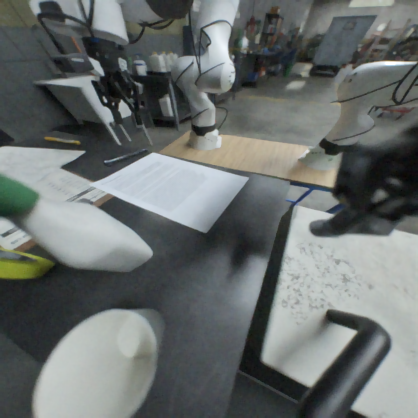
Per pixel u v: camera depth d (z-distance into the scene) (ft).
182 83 1.788
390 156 0.242
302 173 2.104
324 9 31.504
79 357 0.422
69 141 1.610
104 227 0.480
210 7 1.356
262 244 0.840
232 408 0.685
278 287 0.908
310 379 0.657
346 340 0.744
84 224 0.427
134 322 0.594
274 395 0.918
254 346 0.812
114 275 0.724
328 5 30.947
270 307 0.855
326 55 20.215
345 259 1.024
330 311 0.803
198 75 1.635
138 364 0.493
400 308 0.836
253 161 2.311
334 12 31.386
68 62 0.780
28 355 0.546
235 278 0.718
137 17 0.930
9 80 3.887
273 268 1.100
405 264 1.000
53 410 0.323
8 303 0.645
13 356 0.522
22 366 0.502
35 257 0.740
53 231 0.378
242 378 0.960
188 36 7.678
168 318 0.612
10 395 0.416
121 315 0.538
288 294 0.879
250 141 2.782
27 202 0.323
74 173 1.268
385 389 0.639
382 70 1.248
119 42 0.894
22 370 0.490
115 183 1.189
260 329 0.841
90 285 0.694
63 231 0.390
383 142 0.270
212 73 1.565
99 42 0.837
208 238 0.864
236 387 0.845
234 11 1.428
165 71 6.284
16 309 0.630
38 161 1.381
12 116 4.187
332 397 0.457
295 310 0.827
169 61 6.236
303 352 0.715
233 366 0.522
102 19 0.774
